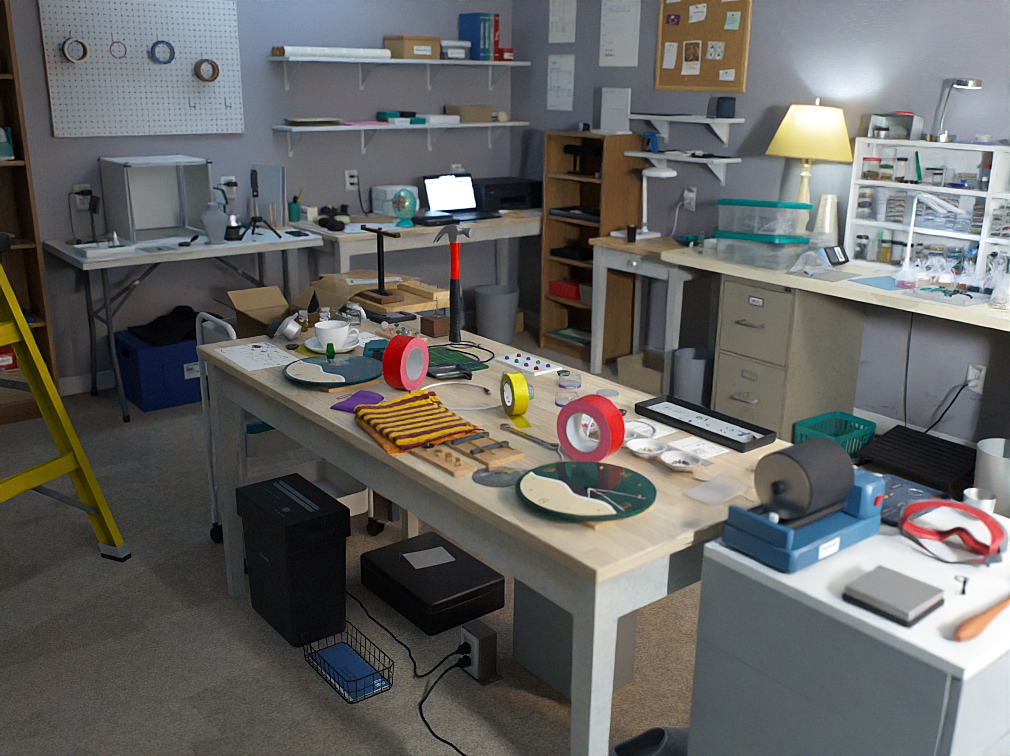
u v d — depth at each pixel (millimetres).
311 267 5313
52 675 2514
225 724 2335
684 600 2915
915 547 1592
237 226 4475
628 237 4816
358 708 2400
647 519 1680
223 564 3090
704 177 4818
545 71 5582
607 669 1616
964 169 3791
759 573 1513
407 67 5382
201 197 4582
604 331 5208
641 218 5175
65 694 2438
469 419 2153
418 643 2677
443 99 5575
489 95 5764
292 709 2393
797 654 1482
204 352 2656
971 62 3718
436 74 5420
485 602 2805
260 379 2412
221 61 4721
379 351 2545
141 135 4597
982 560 1506
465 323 6053
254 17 4793
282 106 4991
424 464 1903
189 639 2681
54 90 4301
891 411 4241
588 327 5635
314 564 2601
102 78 4410
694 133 4819
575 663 1625
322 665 2559
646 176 5117
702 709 1666
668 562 1675
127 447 4035
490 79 5737
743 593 1546
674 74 4839
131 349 4424
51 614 2794
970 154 3763
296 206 5053
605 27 5153
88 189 4504
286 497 2683
